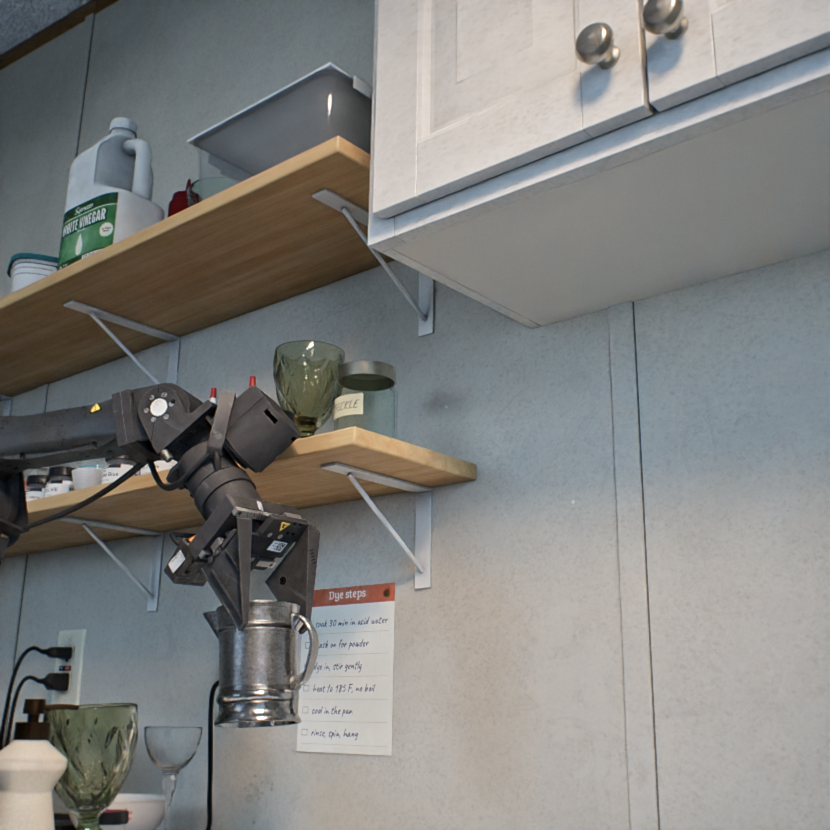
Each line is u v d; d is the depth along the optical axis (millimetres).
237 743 1355
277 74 1650
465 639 1152
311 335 1446
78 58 2145
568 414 1130
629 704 999
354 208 1219
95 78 2072
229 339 1571
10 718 1559
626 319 1104
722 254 992
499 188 890
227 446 1039
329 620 1294
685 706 967
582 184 866
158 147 1844
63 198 2031
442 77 951
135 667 1537
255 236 1303
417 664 1188
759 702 923
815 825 868
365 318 1381
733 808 916
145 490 1271
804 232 945
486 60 912
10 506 1131
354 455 1085
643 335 1091
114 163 1530
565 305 1121
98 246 1448
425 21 983
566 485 1111
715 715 946
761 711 920
